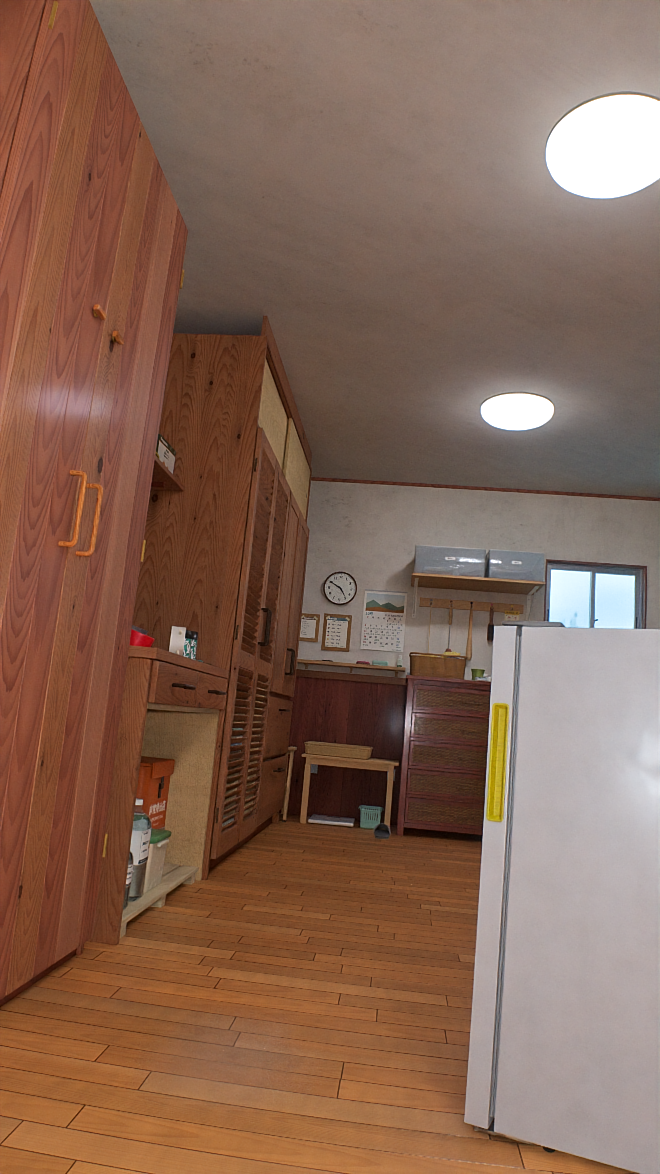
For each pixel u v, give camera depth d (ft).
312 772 16.715
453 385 12.516
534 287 9.523
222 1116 3.886
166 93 6.911
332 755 15.586
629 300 9.584
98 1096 3.957
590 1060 3.729
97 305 5.401
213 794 9.628
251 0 5.877
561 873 3.978
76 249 5.104
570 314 10.055
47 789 5.271
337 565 17.574
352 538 17.660
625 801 3.910
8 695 4.660
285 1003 5.583
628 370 11.417
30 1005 5.057
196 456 10.509
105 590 6.074
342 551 17.624
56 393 5.000
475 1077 3.954
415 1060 4.782
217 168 7.882
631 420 13.186
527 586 16.109
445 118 6.937
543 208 8.041
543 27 5.878
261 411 11.253
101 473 5.830
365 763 15.501
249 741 11.177
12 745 4.754
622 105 6.413
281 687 13.821
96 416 5.658
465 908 9.146
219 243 9.203
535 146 7.169
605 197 7.481
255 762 12.449
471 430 14.331
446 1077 4.570
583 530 17.192
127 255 5.984
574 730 4.096
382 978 6.337
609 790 3.956
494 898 4.104
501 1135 3.850
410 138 7.230
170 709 7.702
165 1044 4.688
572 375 11.763
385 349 11.514
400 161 7.554
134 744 6.857
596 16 5.725
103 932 6.571
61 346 5.014
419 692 15.395
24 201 4.386
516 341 10.904
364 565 17.514
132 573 6.646
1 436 4.370
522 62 6.233
